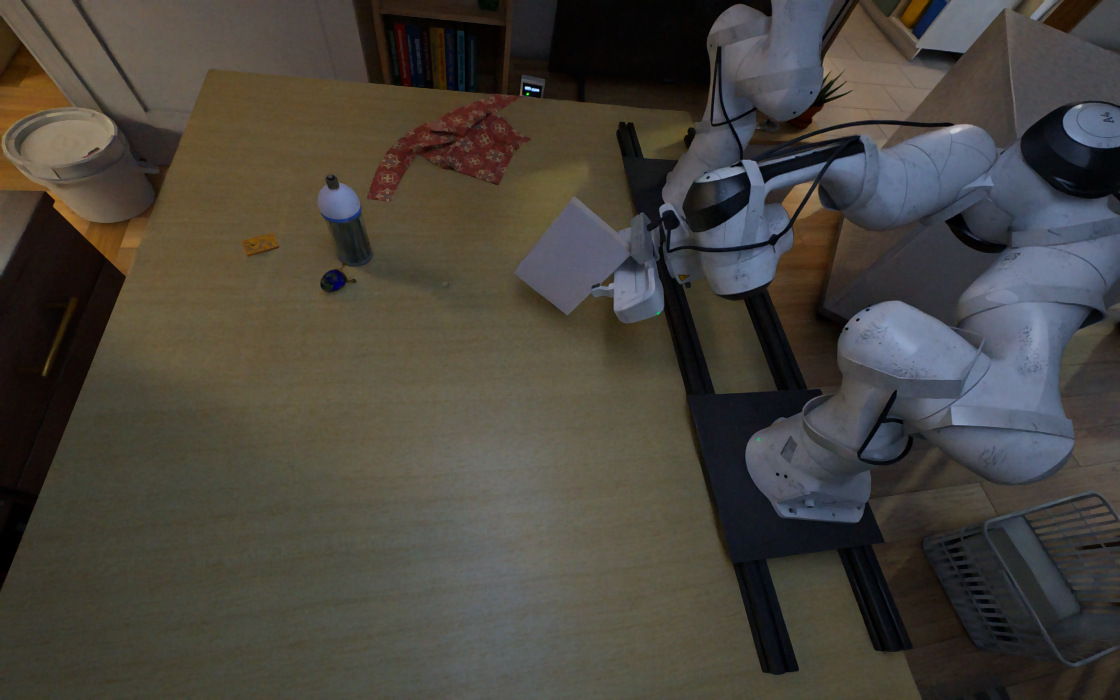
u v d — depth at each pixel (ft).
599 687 2.182
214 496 2.293
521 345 3.010
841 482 2.341
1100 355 7.453
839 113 9.766
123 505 2.209
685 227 2.363
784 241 2.165
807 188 8.288
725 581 2.513
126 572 2.087
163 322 2.677
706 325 3.355
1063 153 1.736
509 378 2.881
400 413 2.656
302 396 2.607
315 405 2.595
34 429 2.523
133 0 4.567
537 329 3.091
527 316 3.128
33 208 2.567
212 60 5.133
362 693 2.023
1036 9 10.442
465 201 3.541
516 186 3.715
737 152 3.190
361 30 5.503
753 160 1.934
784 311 6.738
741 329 3.393
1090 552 5.178
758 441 2.691
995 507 5.742
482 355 2.926
